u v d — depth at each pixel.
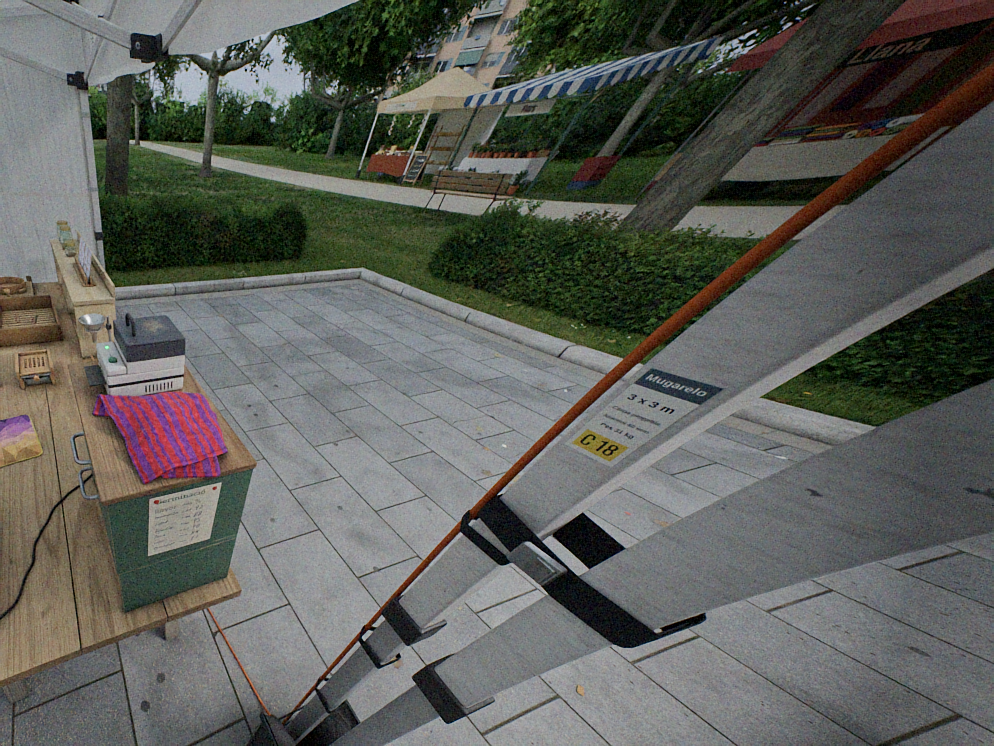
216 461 0.593
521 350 3.886
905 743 1.540
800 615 1.848
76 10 1.059
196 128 44.949
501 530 0.430
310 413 2.872
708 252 3.658
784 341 0.275
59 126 2.321
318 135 29.276
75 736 1.304
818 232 0.263
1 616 0.771
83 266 1.766
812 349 0.271
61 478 1.094
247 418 2.787
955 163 0.238
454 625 1.660
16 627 0.768
